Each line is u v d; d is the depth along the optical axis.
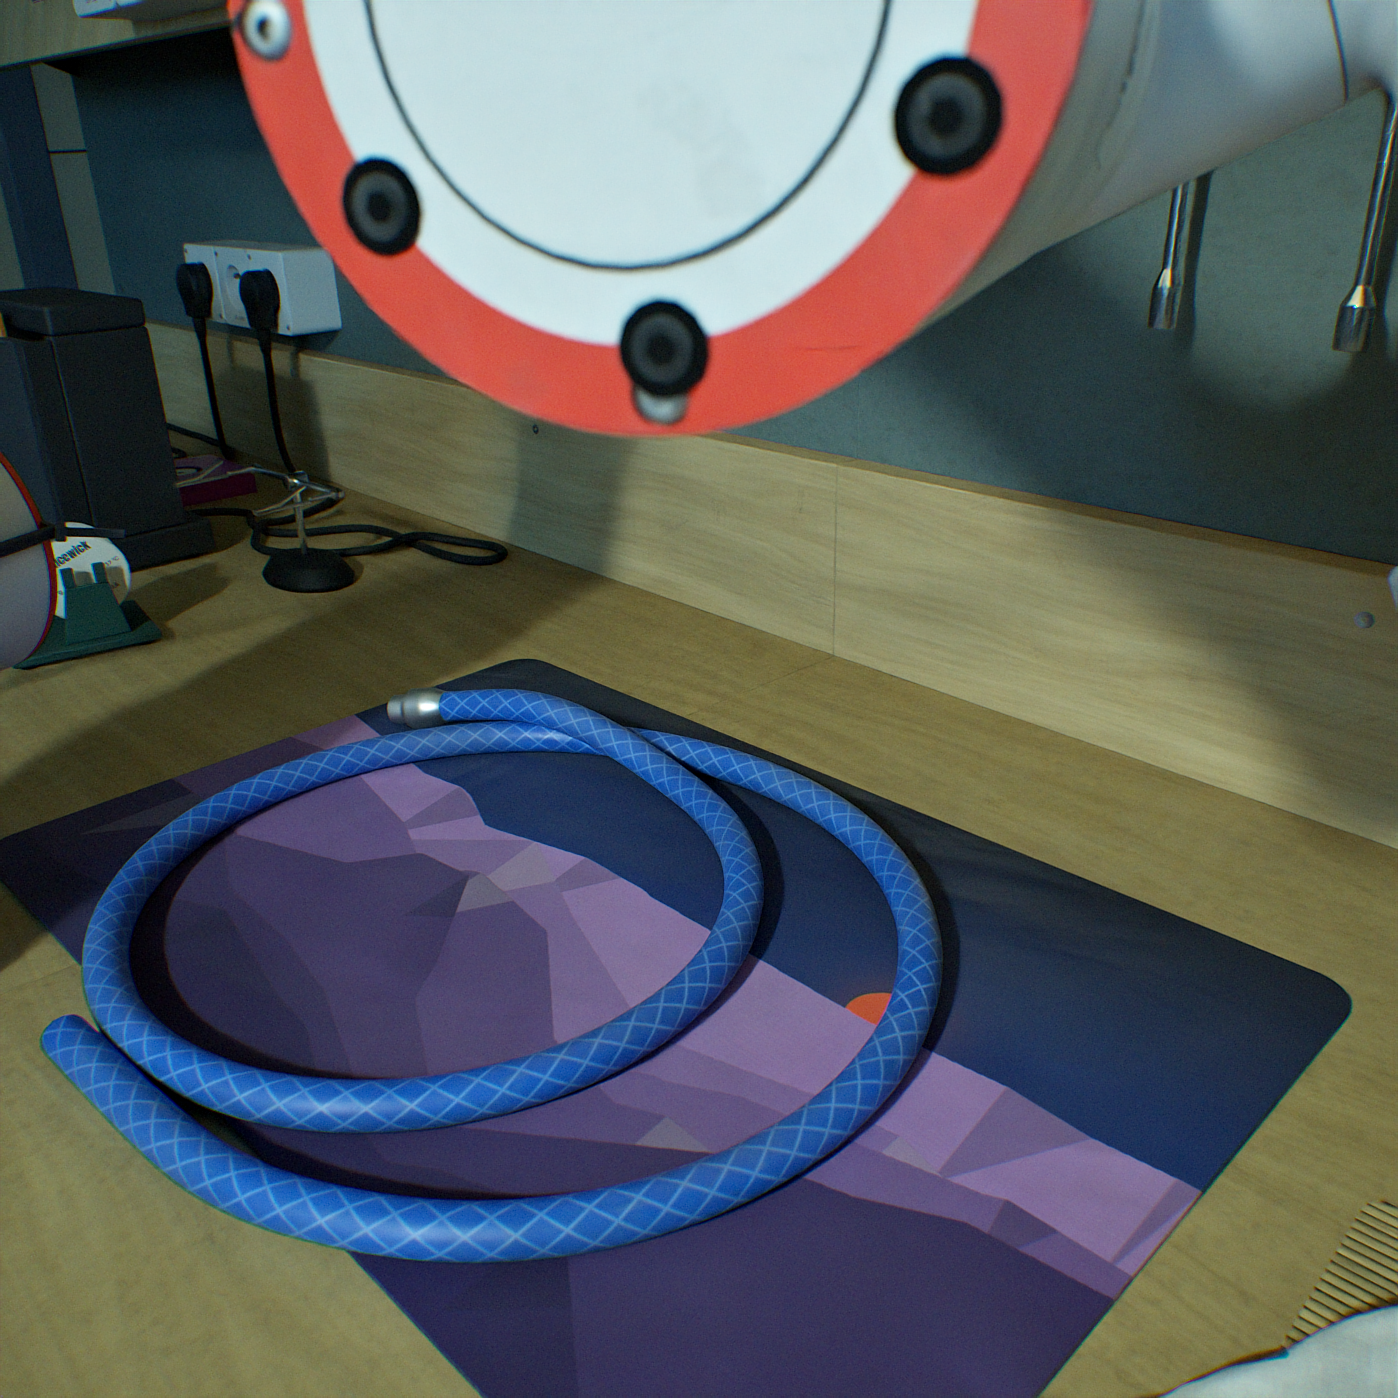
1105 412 0.613
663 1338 0.332
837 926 0.505
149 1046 0.424
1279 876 0.535
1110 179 0.209
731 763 0.609
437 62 0.113
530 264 0.117
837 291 0.108
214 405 1.263
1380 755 0.545
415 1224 0.350
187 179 1.298
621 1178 0.384
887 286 0.107
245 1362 0.332
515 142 0.113
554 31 0.108
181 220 1.338
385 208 0.120
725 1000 0.463
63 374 0.891
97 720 0.716
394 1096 0.398
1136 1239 0.358
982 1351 0.326
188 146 1.273
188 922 0.519
